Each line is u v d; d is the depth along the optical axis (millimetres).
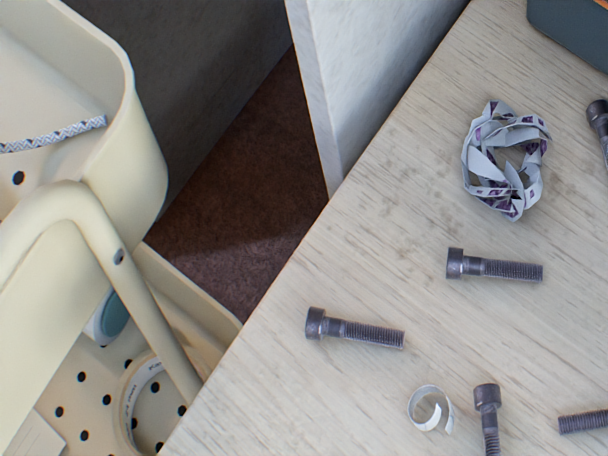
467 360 458
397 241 483
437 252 481
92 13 1030
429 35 571
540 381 455
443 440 441
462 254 467
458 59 530
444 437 442
